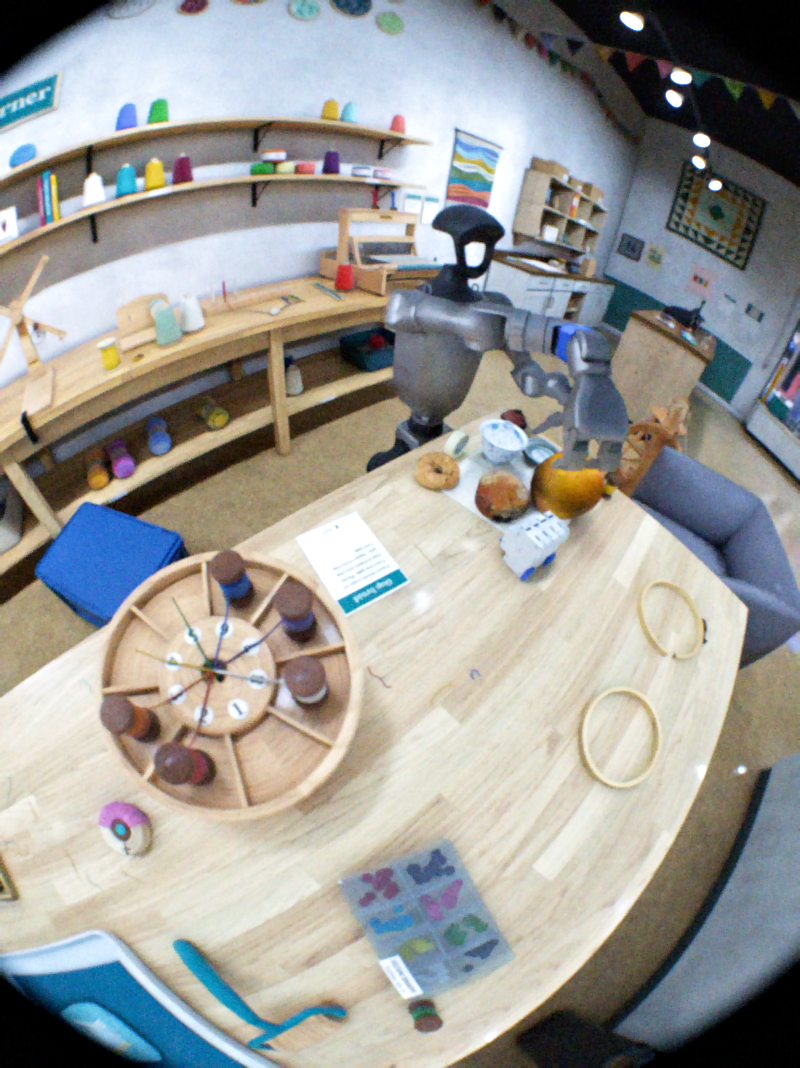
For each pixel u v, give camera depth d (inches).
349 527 22.56
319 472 73.92
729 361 141.61
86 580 38.56
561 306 132.51
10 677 35.66
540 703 16.67
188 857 9.82
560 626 19.71
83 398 36.80
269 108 35.18
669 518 51.28
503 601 20.47
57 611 45.86
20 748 10.07
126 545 43.12
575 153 85.89
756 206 69.29
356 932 8.74
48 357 43.00
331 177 50.04
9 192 15.25
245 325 50.27
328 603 12.28
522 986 6.21
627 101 65.02
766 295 99.88
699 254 120.00
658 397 90.54
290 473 72.88
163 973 4.66
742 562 41.06
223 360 52.04
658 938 18.76
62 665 13.97
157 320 40.87
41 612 44.81
